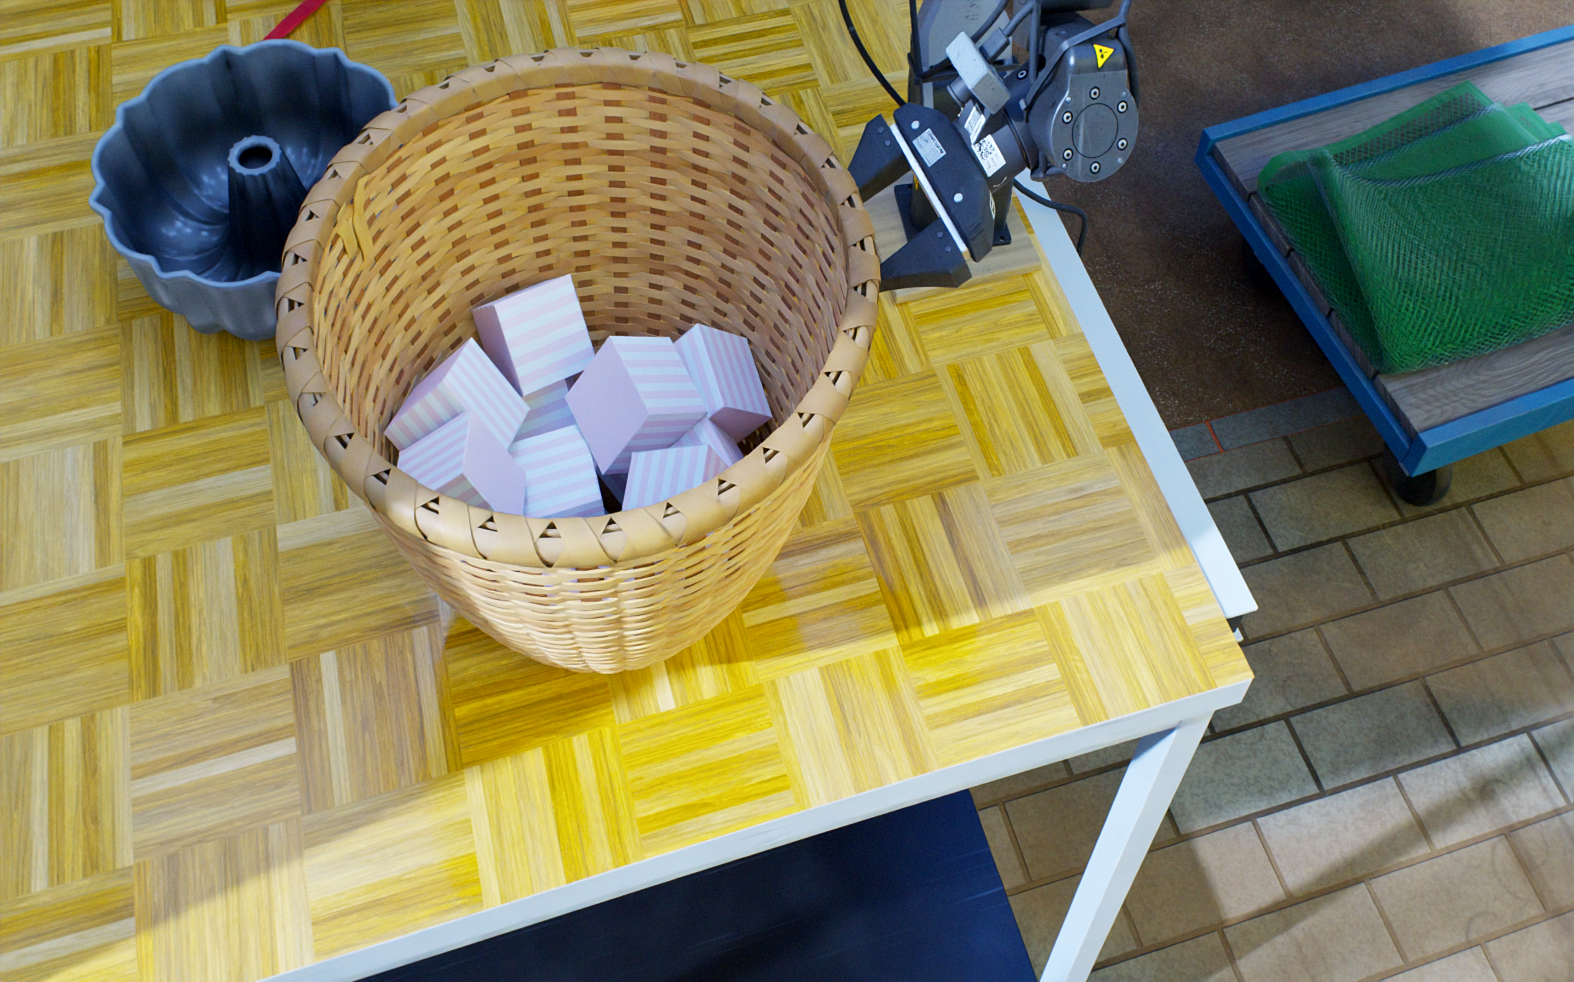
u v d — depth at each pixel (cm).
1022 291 129.3
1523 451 233.3
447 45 144.1
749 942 161.9
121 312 123.9
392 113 96.2
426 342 105.7
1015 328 126.9
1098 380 124.0
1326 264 216.1
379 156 95.3
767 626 109.6
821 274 100.0
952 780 105.8
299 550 111.8
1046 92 92.7
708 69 99.9
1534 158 231.9
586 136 104.5
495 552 78.9
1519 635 214.7
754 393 106.5
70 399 118.8
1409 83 240.8
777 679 107.2
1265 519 224.2
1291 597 216.7
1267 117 234.5
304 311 86.7
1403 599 217.3
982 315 127.6
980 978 160.8
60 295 124.7
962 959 161.8
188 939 95.5
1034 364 124.8
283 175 121.3
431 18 146.2
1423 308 207.6
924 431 120.4
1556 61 246.5
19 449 115.9
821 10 149.4
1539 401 204.5
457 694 105.6
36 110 136.8
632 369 99.1
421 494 80.0
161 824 99.6
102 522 112.5
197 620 108.2
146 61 141.0
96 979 93.8
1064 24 94.3
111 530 112.2
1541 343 211.8
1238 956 187.1
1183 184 263.7
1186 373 239.6
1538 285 216.5
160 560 110.9
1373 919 190.5
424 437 97.3
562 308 104.6
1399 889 192.8
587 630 88.9
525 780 102.2
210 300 115.5
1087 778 199.5
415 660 107.0
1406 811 198.9
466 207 104.1
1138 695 107.7
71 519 112.6
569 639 90.7
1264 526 223.5
